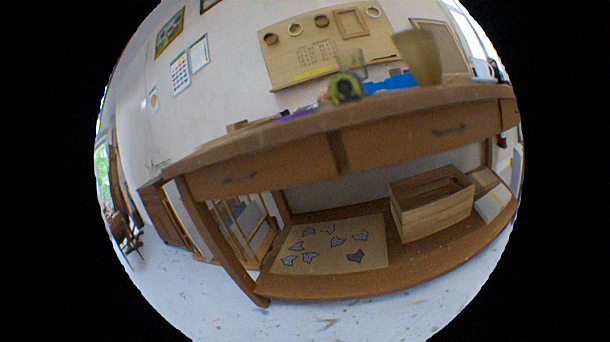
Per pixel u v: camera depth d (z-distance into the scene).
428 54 0.350
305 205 1.487
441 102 0.344
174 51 1.294
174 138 1.578
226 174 0.559
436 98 0.345
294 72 1.185
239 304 0.842
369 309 0.655
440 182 1.005
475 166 1.102
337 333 0.555
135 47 1.131
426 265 0.612
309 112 0.463
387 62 1.056
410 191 1.053
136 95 1.580
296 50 1.134
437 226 0.762
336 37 1.059
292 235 1.187
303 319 0.696
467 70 0.835
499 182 0.720
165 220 1.417
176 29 1.196
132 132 1.789
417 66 0.391
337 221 1.198
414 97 0.358
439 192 1.024
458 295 0.395
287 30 1.095
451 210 0.726
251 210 1.444
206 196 0.609
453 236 0.670
